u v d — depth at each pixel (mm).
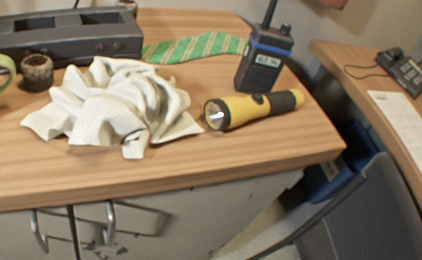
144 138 347
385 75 632
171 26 548
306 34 715
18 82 433
